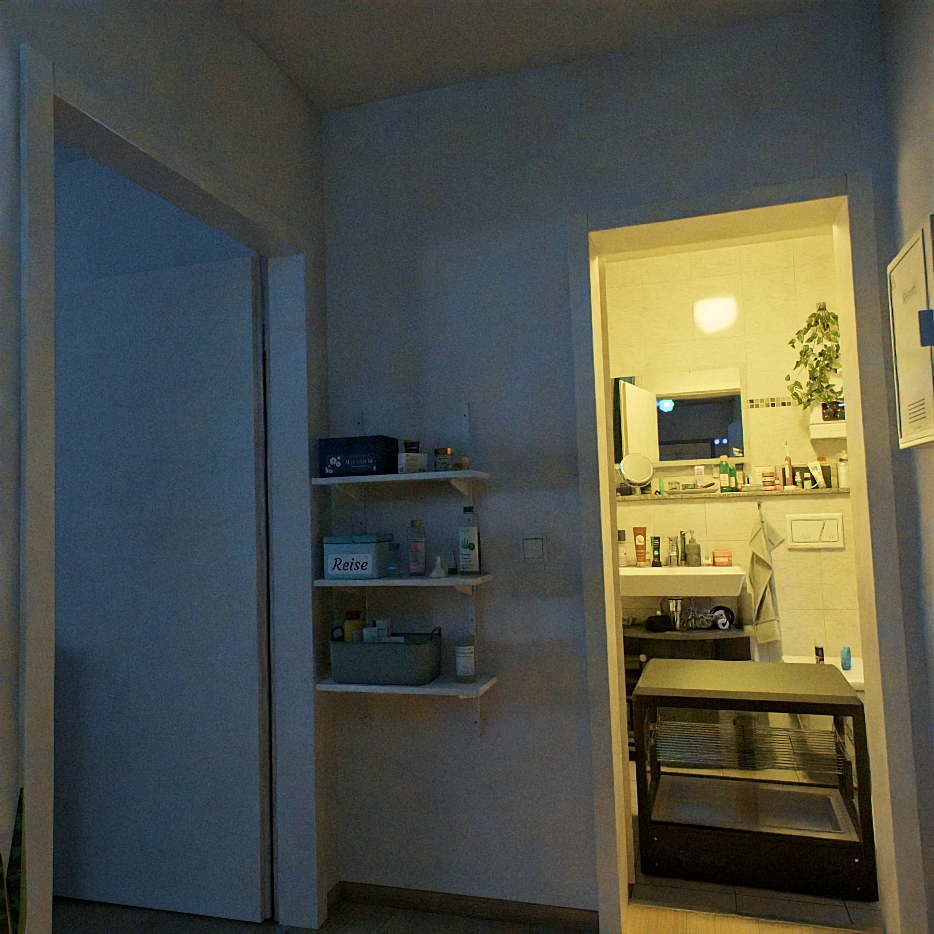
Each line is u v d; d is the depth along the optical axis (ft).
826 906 7.319
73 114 4.925
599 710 7.047
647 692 8.115
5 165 4.378
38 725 4.327
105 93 5.173
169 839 7.650
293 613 7.455
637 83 7.309
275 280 7.714
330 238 8.185
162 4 5.806
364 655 7.146
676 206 7.089
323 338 8.048
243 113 6.799
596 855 6.988
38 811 4.302
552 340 7.416
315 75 7.613
